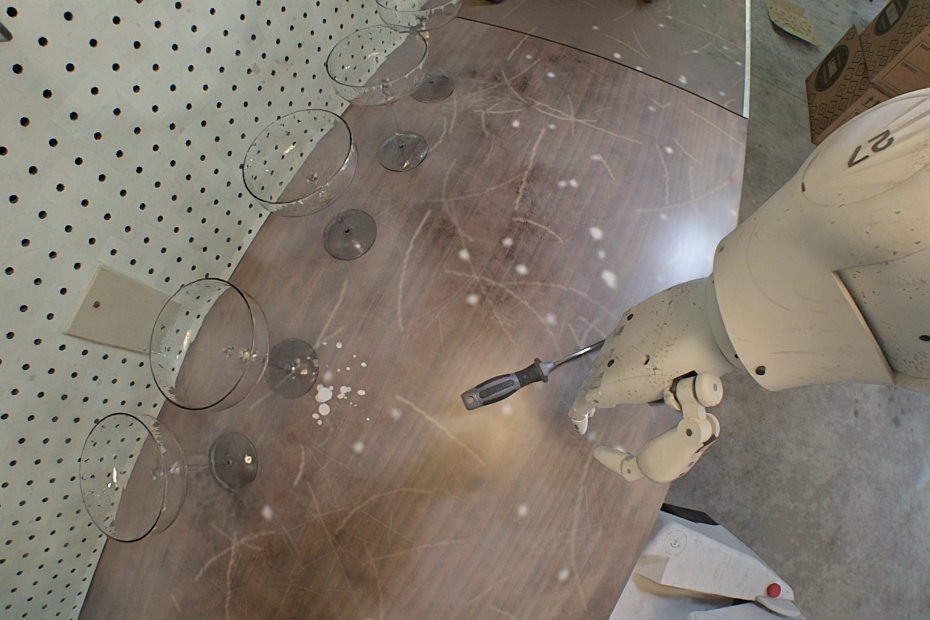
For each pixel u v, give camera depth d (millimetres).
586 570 326
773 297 116
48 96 174
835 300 96
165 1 214
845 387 1170
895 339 90
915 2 857
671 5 583
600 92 507
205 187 348
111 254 273
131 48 210
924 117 67
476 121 496
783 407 1175
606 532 337
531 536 341
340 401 392
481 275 427
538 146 478
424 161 479
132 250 292
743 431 1164
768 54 1763
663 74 519
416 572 335
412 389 393
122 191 277
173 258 343
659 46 541
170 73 252
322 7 369
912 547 926
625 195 451
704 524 900
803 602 935
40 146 180
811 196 100
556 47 541
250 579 333
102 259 264
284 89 387
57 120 184
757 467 1118
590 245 432
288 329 419
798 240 102
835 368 112
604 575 323
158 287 337
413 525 350
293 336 416
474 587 327
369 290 428
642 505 343
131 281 298
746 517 1067
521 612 316
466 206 455
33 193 188
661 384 180
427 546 343
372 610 322
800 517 1040
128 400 338
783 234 109
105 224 255
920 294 73
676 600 772
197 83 282
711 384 158
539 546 337
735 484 1109
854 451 1088
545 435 372
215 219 380
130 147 250
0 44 130
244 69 322
